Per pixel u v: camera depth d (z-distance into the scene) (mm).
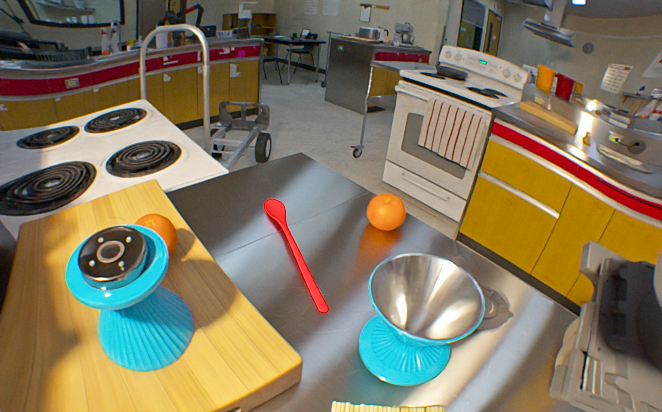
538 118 1647
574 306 1517
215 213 540
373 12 5046
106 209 436
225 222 523
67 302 275
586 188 1306
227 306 330
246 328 310
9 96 1827
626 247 1178
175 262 372
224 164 2067
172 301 289
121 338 233
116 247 238
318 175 693
